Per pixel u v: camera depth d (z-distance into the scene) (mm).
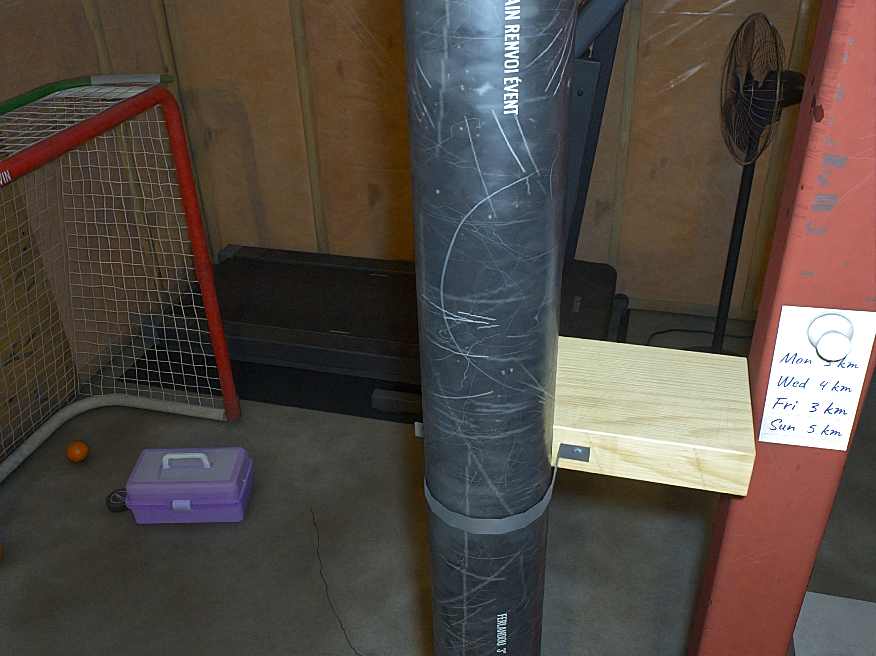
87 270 2825
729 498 681
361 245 3409
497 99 393
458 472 525
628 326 3109
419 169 435
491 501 531
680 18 2631
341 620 1986
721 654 756
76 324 2799
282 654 1908
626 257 3114
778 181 2851
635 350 681
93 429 2653
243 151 3303
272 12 2983
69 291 2751
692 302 3177
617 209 3024
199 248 2316
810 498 640
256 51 3077
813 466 624
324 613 2005
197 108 3268
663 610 1987
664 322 3127
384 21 2880
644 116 2820
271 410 2715
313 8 2931
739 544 683
